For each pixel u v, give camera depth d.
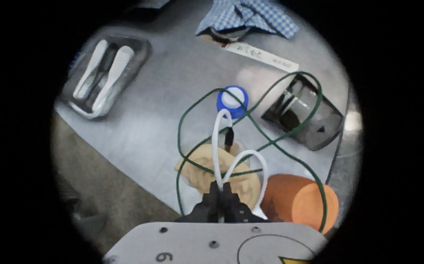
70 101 0.252
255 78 0.251
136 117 0.256
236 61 0.264
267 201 0.165
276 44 0.267
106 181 1.062
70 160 1.145
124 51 0.269
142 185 0.226
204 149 0.197
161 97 0.261
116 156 0.242
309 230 0.056
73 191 1.071
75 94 0.272
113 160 0.241
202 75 0.263
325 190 0.120
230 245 0.051
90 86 0.269
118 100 0.270
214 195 0.110
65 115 0.281
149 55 0.291
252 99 0.242
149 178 0.227
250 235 0.056
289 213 0.122
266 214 0.173
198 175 0.170
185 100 0.254
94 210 1.015
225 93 0.213
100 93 0.259
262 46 0.268
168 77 0.270
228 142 0.205
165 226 0.067
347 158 0.202
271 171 0.211
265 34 0.276
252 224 0.066
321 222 0.108
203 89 0.256
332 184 0.196
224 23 0.264
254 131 0.229
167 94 0.261
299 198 0.122
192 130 0.239
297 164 0.210
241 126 0.233
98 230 0.952
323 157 0.207
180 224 0.069
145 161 0.235
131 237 0.057
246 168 0.187
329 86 0.234
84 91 0.287
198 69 0.268
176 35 0.298
